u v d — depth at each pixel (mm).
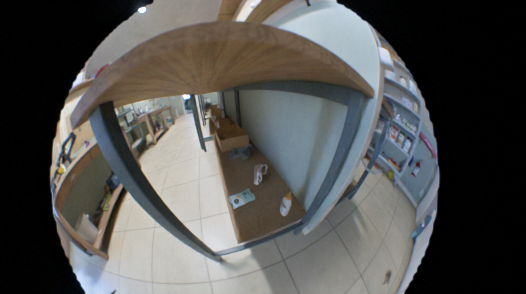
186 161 1473
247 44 65
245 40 57
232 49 76
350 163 297
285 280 478
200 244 362
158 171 1369
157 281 426
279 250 631
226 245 682
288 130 634
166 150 1865
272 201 688
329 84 217
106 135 70
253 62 136
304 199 643
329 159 399
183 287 441
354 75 87
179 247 652
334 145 353
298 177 664
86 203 459
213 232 754
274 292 432
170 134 2654
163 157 1666
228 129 1452
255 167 840
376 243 428
